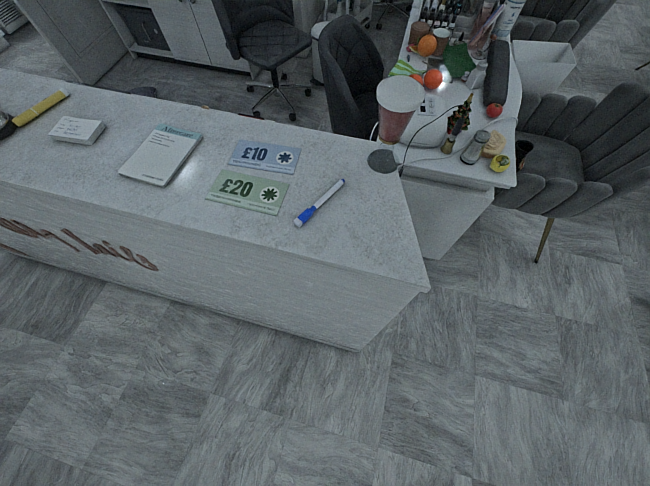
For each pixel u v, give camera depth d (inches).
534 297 61.70
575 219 70.83
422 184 43.66
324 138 22.75
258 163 21.49
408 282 17.28
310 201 19.94
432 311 60.32
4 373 54.89
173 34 88.55
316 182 20.71
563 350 56.72
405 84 15.99
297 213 19.48
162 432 50.49
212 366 55.43
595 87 94.50
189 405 52.40
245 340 57.65
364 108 62.40
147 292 61.52
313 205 19.32
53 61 101.43
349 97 48.60
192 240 22.25
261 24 76.97
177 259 28.97
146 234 24.15
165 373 54.87
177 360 55.93
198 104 90.75
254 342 57.47
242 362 55.76
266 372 54.93
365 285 20.70
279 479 47.46
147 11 87.45
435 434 50.32
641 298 61.58
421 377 54.51
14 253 64.10
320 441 49.86
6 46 105.20
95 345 57.23
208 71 98.67
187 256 26.89
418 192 45.44
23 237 42.49
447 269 64.71
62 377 54.56
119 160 21.70
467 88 47.70
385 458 48.75
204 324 59.12
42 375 54.72
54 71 98.74
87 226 27.02
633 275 64.01
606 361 55.79
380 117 17.58
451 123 41.45
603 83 95.46
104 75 97.69
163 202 19.91
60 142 22.58
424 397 52.96
